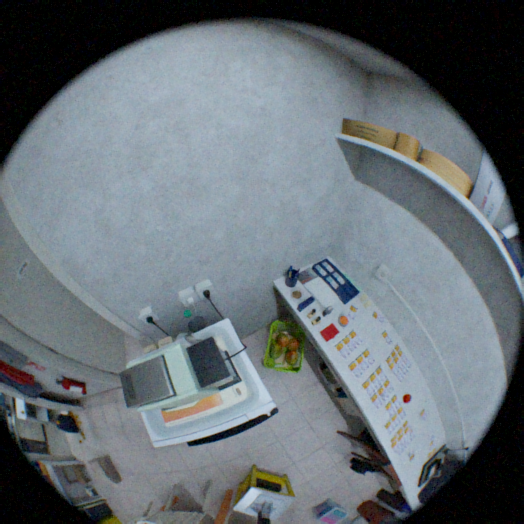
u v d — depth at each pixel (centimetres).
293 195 61.0
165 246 52.9
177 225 49.3
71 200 20.9
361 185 63.3
